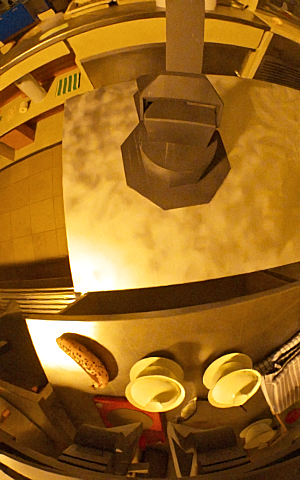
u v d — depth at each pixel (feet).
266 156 0.985
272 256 1.002
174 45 0.369
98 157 1.128
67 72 2.474
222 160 1.002
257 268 1.018
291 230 0.976
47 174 4.209
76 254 1.160
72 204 1.156
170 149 0.807
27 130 3.527
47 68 2.189
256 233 1.014
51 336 1.064
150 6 0.889
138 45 1.521
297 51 0.911
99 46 1.445
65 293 2.326
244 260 1.029
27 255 4.333
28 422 0.856
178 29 0.308
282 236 0.988
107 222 1.129
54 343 1.064
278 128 0.955
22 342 2.498
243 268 1.030
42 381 1.720
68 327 1.043
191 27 0.291
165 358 0.917
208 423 0.939
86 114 1.134
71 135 1.151
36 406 0.872
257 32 0.922
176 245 1.080
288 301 0.867
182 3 0.204
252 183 1.008
